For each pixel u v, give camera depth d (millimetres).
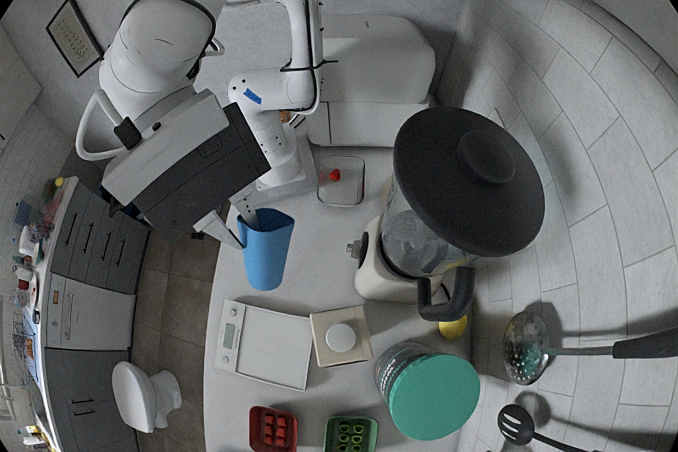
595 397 91
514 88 291
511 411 193
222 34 517
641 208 85
